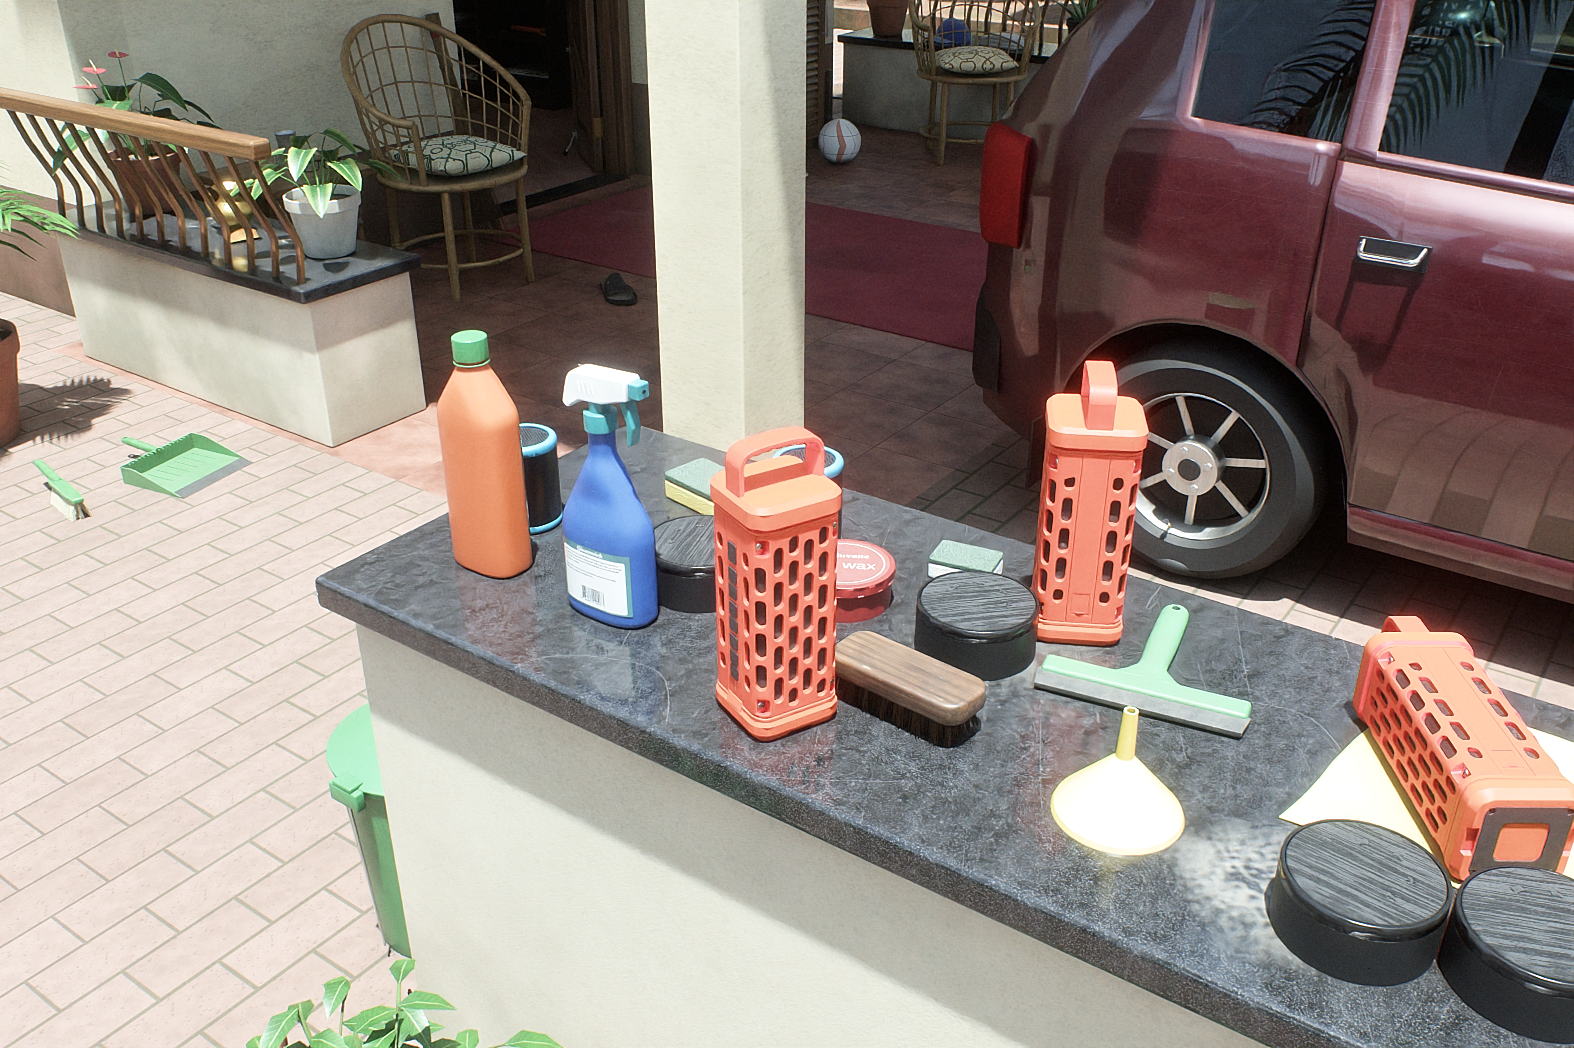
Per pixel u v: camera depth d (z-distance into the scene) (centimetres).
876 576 143.5
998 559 150.6
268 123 481.4
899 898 120.6
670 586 144.9
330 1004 139.3
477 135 735.7
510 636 141.7
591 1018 159.2
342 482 362.5
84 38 422.1
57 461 374.8
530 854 153.4
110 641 294.3
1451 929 99.3
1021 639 133.4
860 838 116.1
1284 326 276.3
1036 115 301.0
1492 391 257.3
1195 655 138.0
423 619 144.6
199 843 237.1
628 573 139.3
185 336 404.6
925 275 515.3
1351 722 127.9
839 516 155.3
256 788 250.4
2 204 357.5
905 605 146.8
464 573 153.2
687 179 269.4
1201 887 108.7
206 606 307.0
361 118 471.7
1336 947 99.0
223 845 236.7
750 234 269.4
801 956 131.8
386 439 386.7
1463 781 107.2
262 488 359.6
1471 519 270.7
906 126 738.7
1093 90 289.8
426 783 160.9
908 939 121.9
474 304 489.5
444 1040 141.6
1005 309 321.7
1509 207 246.4
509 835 154.5
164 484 361.0
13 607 306.8
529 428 161.9
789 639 122.8
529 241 505.4
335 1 489.8
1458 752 109.4
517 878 157.0
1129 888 108.6
